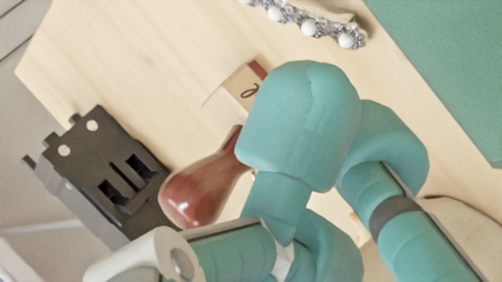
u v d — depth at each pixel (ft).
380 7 0.893
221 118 1.288
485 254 1.075
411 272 0.573
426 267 0.565
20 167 8.102
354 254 0.697
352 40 1.001
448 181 1.119
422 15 0.855
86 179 1.804
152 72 1.545
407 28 0.885
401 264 0.584
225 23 1.242
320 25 1.011
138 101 1.689
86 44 1.675
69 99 1.981
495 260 1.076
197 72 1.417
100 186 1.943
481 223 1.098
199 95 1.473
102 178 1.788
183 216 1.189
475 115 0.905
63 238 8.141
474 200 1.108
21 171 8.100
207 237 0.509
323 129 0.605
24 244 8.000
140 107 1.704
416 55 0.905
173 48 1.418
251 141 0.616
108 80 1.725
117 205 1.775
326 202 1.413
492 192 1.068
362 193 0.651
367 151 0.673
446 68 0.886
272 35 1.175
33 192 8.109
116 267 0.448
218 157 1.230
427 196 1.181
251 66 1.250
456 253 0.572
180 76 1.474
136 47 1.519
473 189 1.092
